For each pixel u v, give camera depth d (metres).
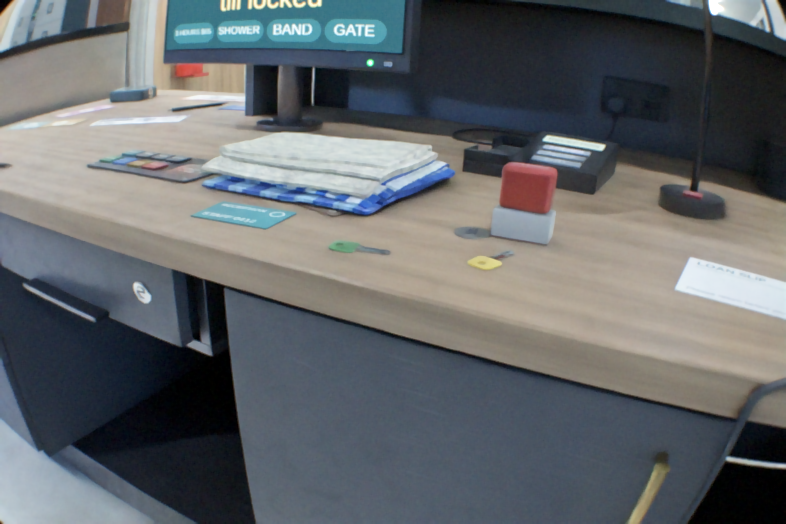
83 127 1.104
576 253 0.553
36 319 1.010
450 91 1.170
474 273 0.502
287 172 0.669
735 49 0.879
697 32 0.855
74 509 1.051
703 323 0.430
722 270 0.527
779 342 0.401
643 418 0.418
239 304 0.562
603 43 0.999
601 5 0.796
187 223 0.587
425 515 0.560
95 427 1.193
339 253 0.530
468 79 1.144
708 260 0.554
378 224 0.603
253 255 0.520
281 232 0.572
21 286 0.964
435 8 1.114
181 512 0.999
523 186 0.554
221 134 1.001
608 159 0.780
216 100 1.383
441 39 1.135
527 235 0.570
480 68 1.125
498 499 0.510
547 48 1.051
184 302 0.656
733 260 0.558
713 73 0.923
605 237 0.598
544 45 1.051
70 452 1.151
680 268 0.531
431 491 0.543
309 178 0.652
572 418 0.446
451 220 0.623
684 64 0.944
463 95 1.162
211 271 0.548
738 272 0.525
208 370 1.458
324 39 0.895
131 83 3.164
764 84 0.878
